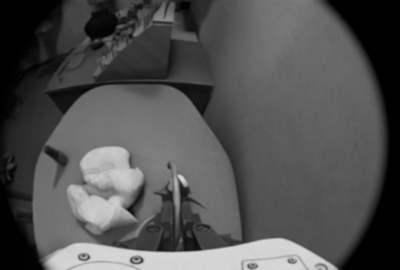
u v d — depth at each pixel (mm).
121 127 268
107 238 174
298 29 112
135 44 251
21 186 564
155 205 223
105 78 323
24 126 781
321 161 114
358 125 66
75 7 667
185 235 76
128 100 298
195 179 259
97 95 286
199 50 493
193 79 401
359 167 64
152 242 54
